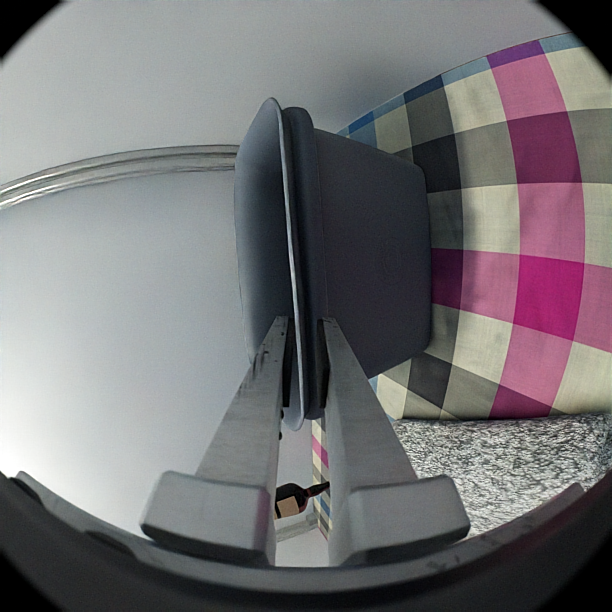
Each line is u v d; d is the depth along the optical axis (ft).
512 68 0.246
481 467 0.385
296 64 0.456
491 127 0.371
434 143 0.533
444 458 0.494
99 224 0.892
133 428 1.122
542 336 0.369
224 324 1.251
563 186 0.268
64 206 0.785
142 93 0.453
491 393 0.495
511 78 0.263
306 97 0.632
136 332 1.066
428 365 0.696
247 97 0.607
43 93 0.245
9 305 0.710
